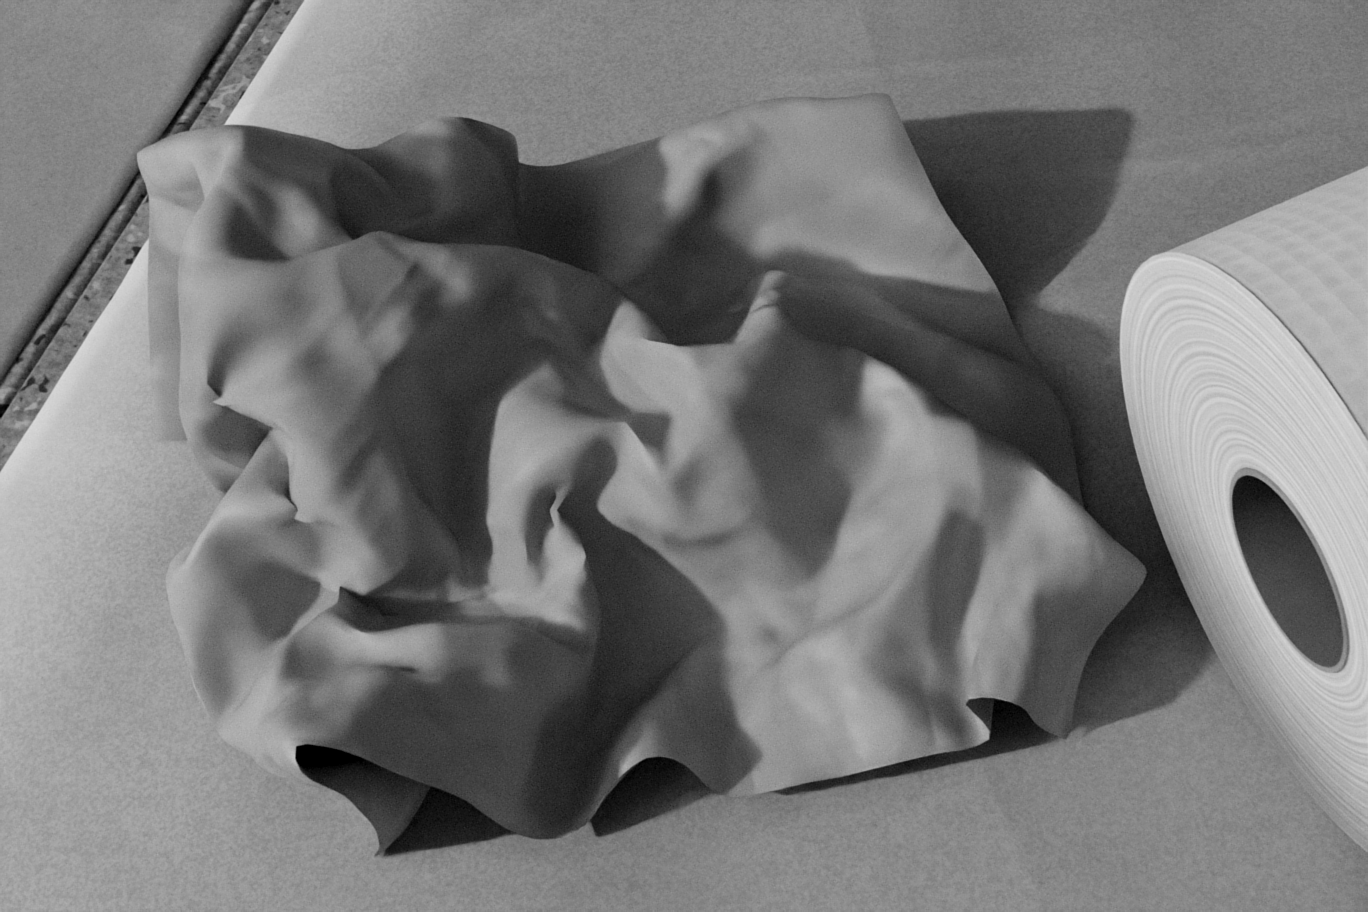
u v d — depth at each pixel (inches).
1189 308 21.00
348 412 23.54
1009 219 27.64
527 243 27.58
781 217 27.12
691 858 23.22
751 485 23.92
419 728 22.09
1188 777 23.29
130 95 30.02
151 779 24.23
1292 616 22.03
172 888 23.47
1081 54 29.08
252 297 23.78
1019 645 22.98
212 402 23.93
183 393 24.16
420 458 24.21
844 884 22.92
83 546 26.00
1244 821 22.96
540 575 24.24
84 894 23.52
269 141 25.20
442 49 30.05
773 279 26.10
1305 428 19.77
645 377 24.61
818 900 22.85
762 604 24.39
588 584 23.84
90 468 26.62
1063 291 26.95
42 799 24.19
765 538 24.01
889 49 29.40
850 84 29.11
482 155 26.56
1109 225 27.46
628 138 28.88
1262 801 23.07
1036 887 22.74
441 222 26.03
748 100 29.09
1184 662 24.04
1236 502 21.88
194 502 26.22
